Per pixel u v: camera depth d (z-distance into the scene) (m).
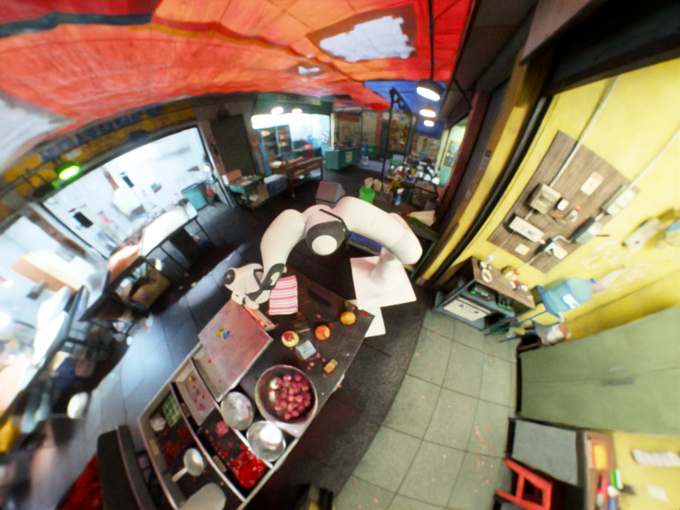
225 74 0.695
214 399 0.328
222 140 2.212
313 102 3.506
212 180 2.753
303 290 0.779
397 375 1.014
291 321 0.653
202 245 2.091
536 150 0.295
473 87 0.697
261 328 0.513
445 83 1.051
